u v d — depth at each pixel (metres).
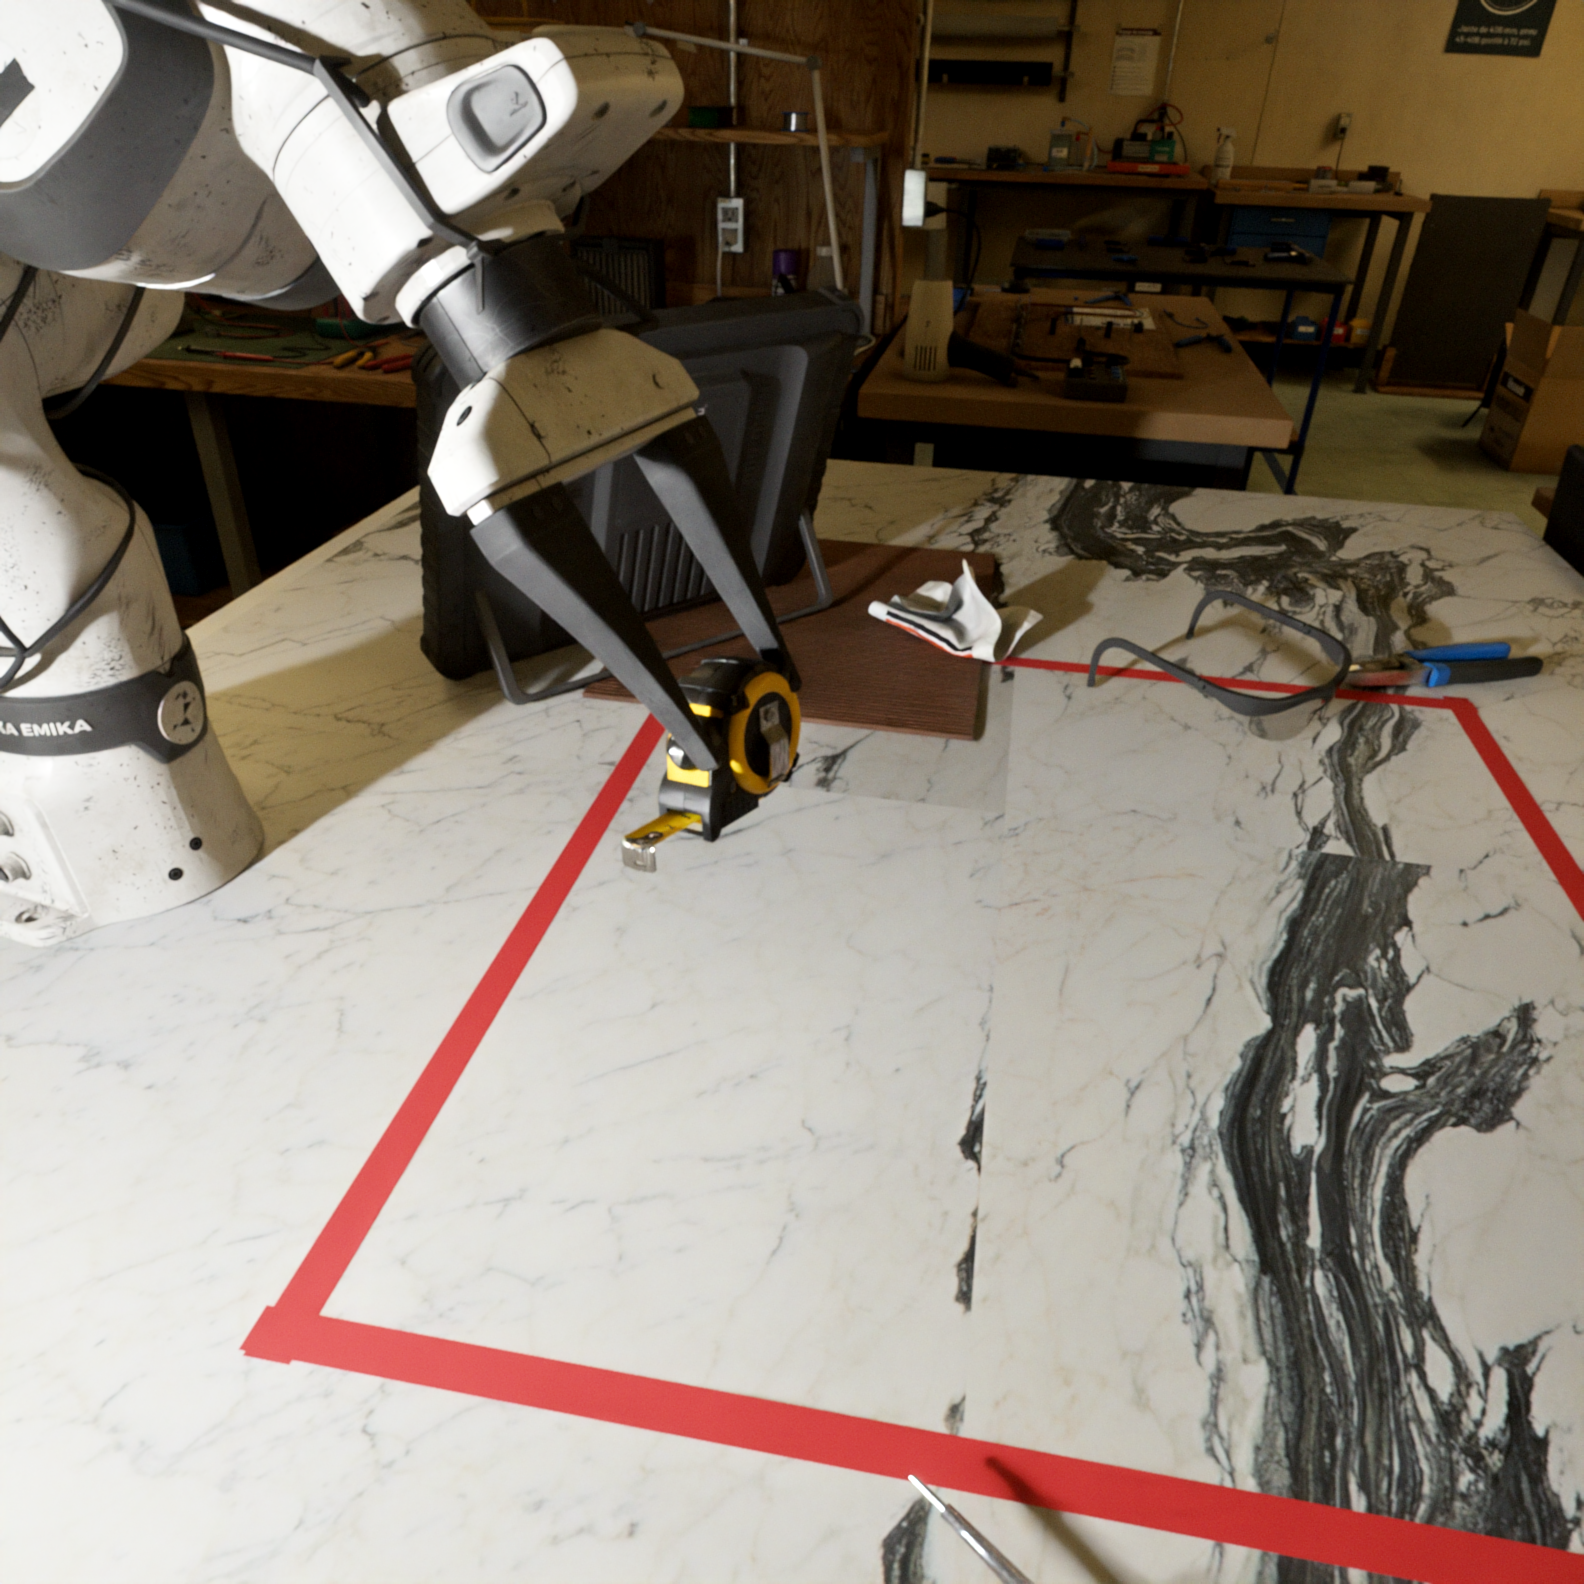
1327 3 5.473
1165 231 6.084
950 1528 0.408
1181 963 0.676
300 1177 0.530
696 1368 0.456
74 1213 0.510
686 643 1.030
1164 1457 0.431
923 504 1.403
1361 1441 0.438
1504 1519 0.415
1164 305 2.798
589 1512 0.409
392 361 2.104
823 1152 0.550
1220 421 1.860
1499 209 5.312
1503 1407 0.451
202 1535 0.400
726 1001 0.638
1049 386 2.006
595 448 0.409
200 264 0.411
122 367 0.634
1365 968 0.676
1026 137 5.989
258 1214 0.512
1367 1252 0.510
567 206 0.403
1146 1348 0.468
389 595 1.119
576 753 0.867
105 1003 0.625
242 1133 0.551
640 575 0.979
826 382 0.979
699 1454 0.428
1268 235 5.420
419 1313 0.473
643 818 0.793
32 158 0.351
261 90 0.352
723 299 2.310
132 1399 0.440
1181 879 0.748
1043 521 1.359
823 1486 0.419
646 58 0.348
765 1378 0.453
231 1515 0.406
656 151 2.409
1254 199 5.332
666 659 1.001
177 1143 0.545
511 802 0.807
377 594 1.120
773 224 2.437
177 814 0.686
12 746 0.633
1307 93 5.665
